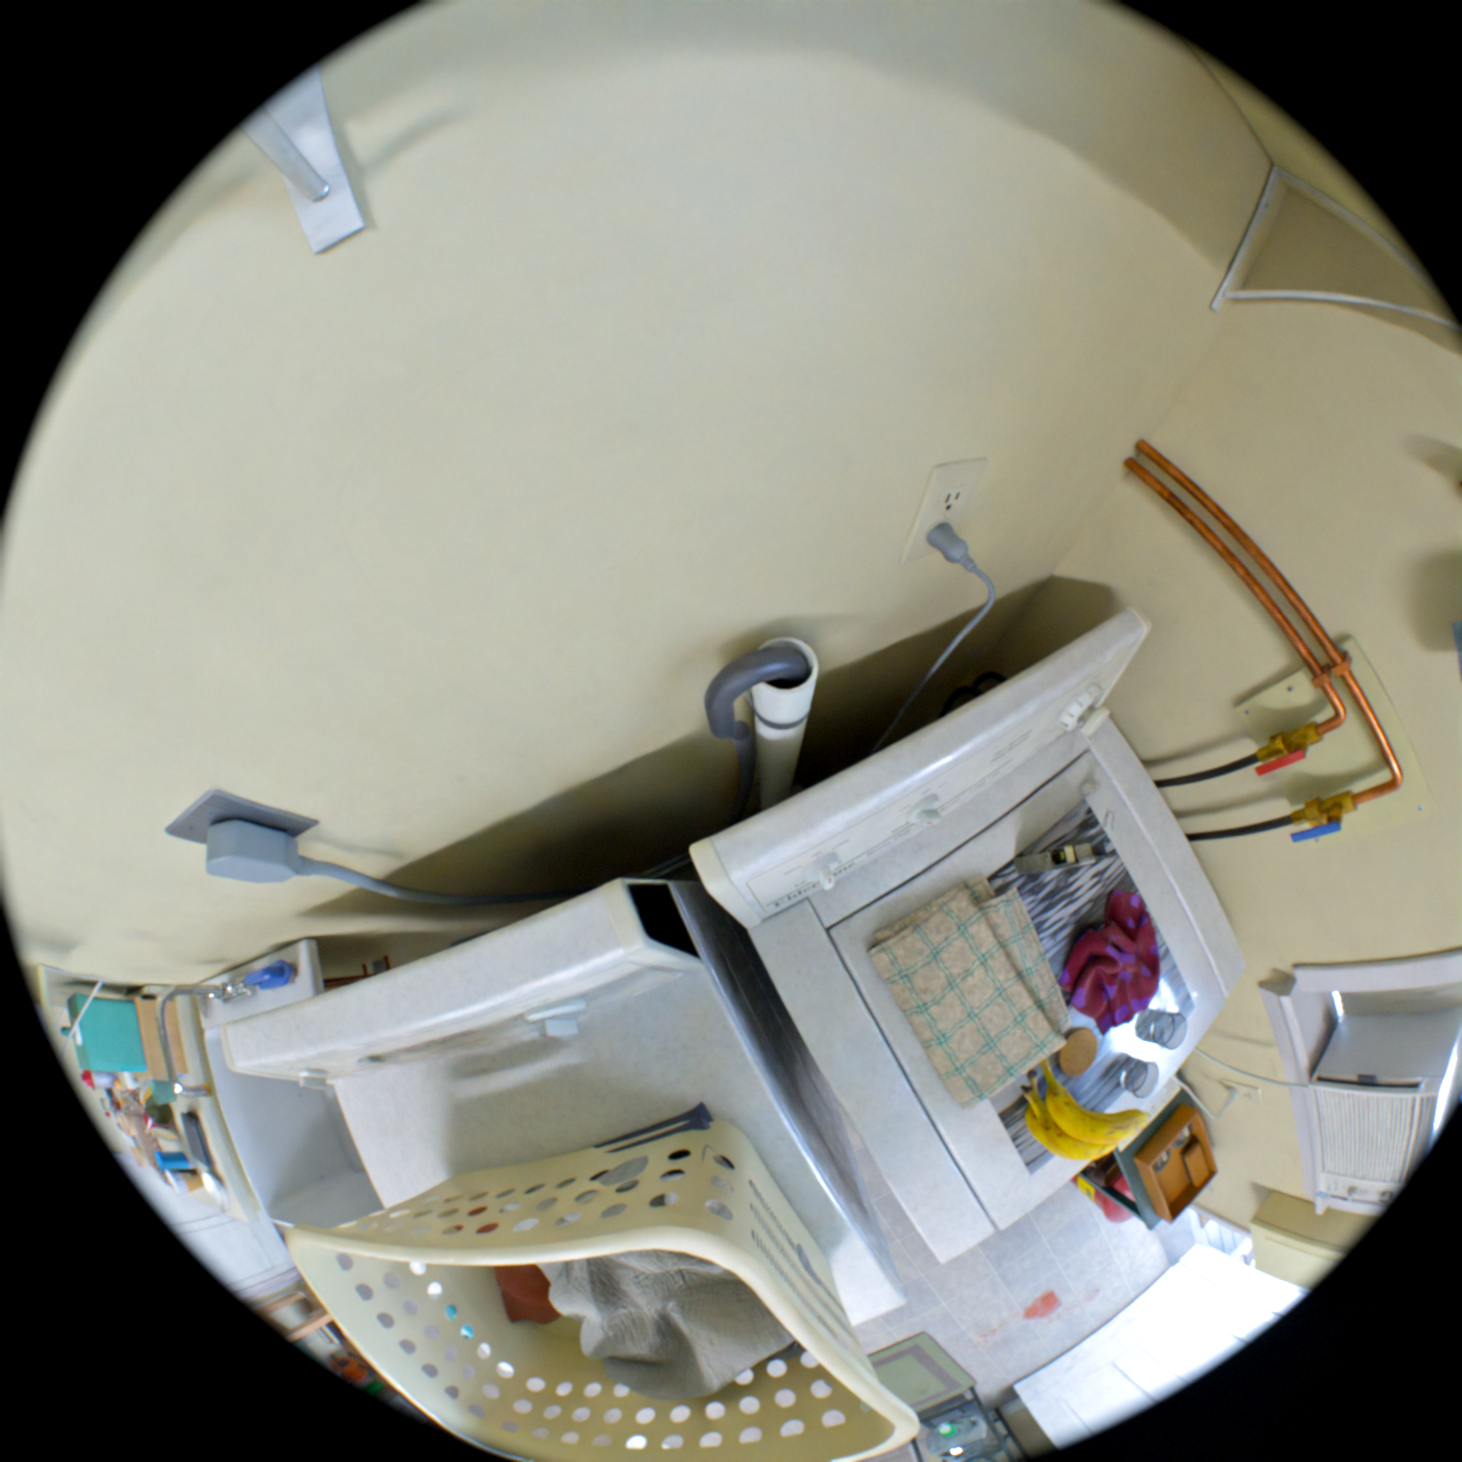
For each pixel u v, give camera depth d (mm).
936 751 358
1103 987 383
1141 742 575
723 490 224
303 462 92
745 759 492
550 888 870
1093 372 236
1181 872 445
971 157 83
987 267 141
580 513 192
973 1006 368
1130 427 327
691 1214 165
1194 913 416
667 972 374
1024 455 309
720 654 379
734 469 214
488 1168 278
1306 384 151
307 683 165
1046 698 388
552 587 223
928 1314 531
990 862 470
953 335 180
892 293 148
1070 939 420
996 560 481
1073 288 159
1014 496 364
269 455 79
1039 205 106
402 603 172
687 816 852
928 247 127
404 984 252
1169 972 383
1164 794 553
